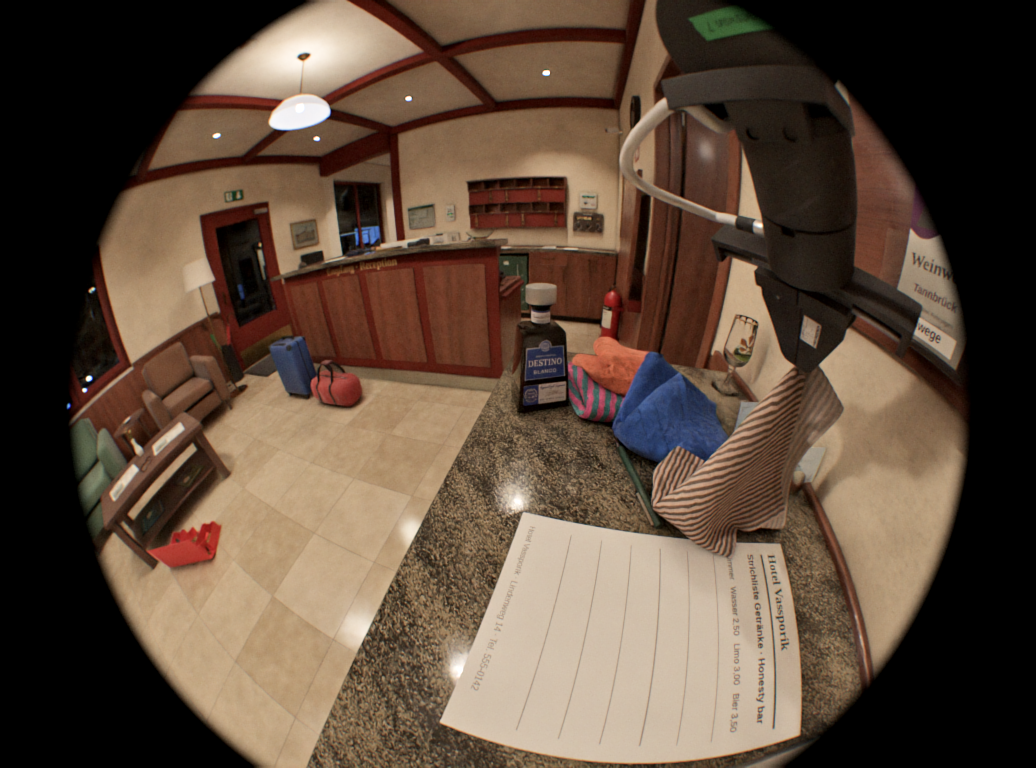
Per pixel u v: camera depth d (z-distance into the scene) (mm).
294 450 1579
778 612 147
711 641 148
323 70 906
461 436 1735
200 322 1945
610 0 505
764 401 181
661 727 98
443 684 141
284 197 2614
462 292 1769
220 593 681
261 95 806
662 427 323
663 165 1045
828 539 186
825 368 249
